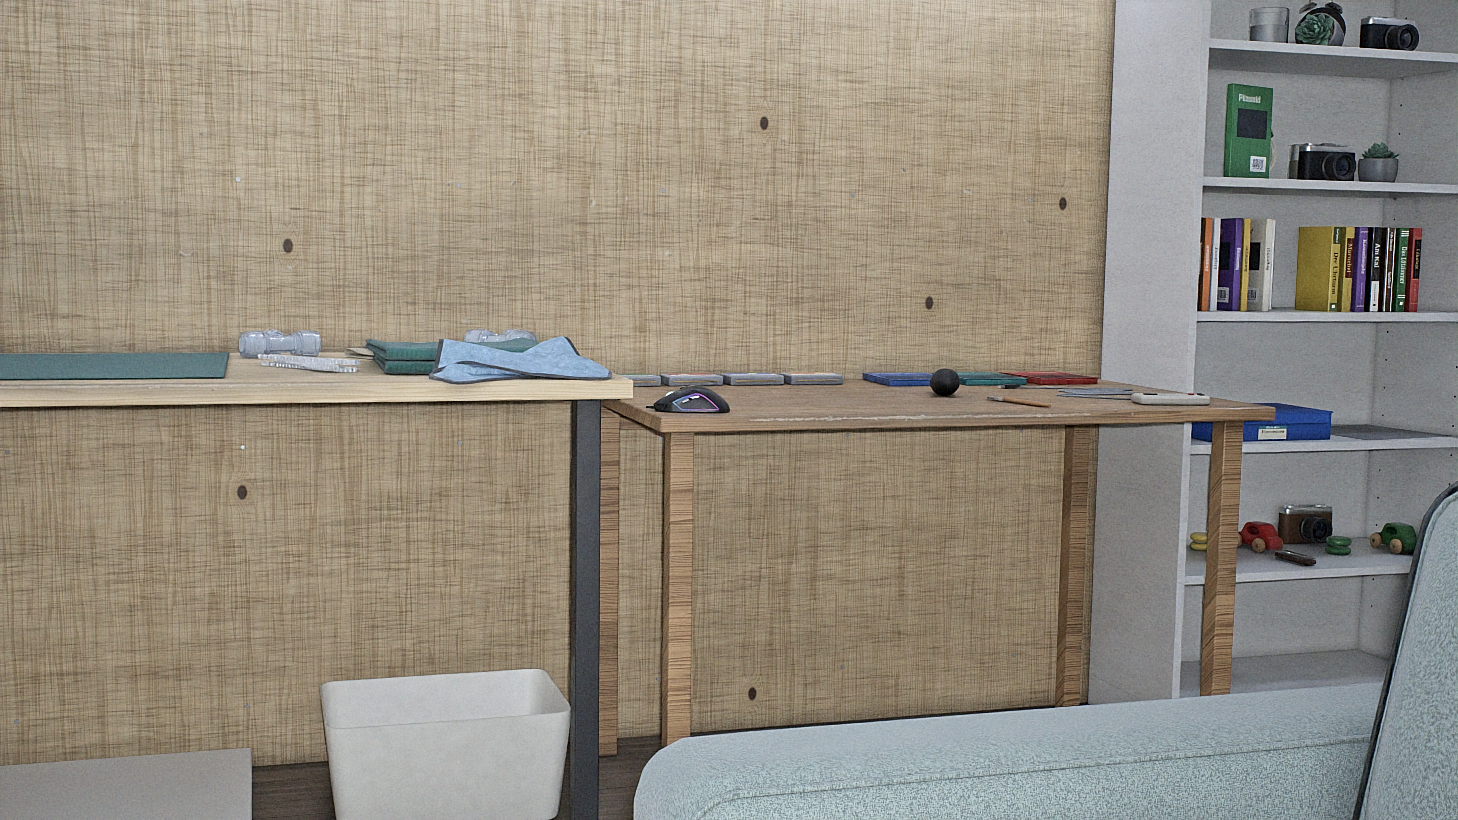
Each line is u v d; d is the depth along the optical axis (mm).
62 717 2906
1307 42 3286
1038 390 3056
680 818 1203
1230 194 3477
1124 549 3368
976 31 3291
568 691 3183
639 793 1282
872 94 3239
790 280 3229
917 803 1242
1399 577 3564
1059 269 3405
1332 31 3281
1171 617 3199
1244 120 3183
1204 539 3459
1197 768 1316
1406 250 3319
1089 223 3415
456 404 3057
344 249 2965
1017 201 3359
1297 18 3480
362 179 2961
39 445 2846
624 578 3193
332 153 2941
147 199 2855
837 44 3206
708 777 1217
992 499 3416
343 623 3038
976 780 1262
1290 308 3466
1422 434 3415
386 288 2995
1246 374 3537
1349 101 3541
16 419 2830
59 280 2827
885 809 1233
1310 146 3327
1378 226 3598
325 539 3011
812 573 3311
